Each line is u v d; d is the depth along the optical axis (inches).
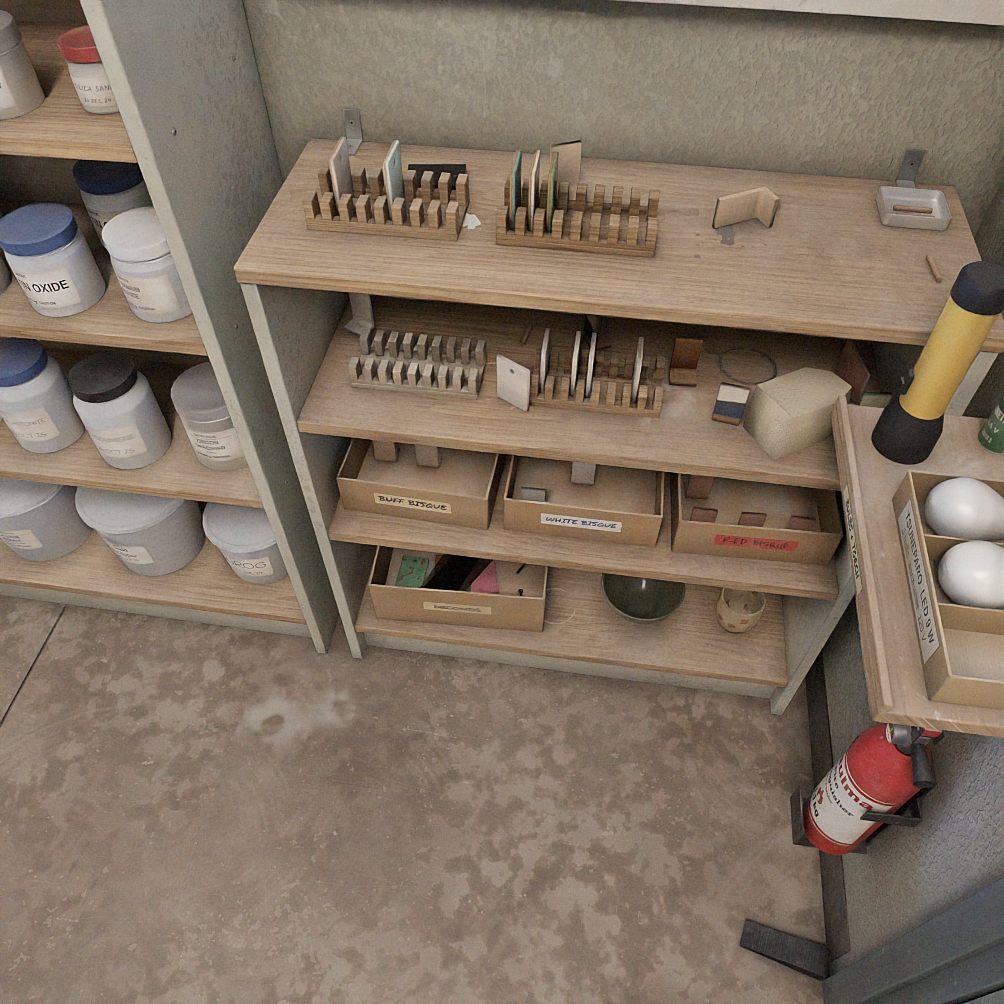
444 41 37.24
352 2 36.51
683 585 57.00
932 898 37.05
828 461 40.44
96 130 32.07
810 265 34.76
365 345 44.52
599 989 48.23
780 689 57.11
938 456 32.19
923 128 36.99
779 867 52.43
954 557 26.79
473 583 59.99
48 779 56.21
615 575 58.93
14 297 41.36
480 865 52.64
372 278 34.33
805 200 37.89
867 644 27.20
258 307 36.63
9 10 38.65
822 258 35.07
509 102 38.97
